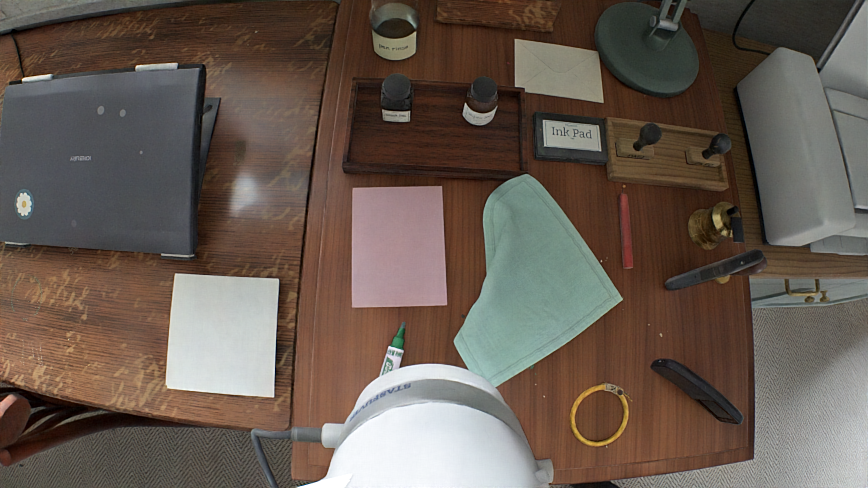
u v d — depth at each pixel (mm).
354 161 541
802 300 1186
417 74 585
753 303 1144
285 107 648
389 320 504
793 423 1274
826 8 633
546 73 599
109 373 532
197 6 688
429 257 521
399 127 556
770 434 1261
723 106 710
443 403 147
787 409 1286
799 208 558
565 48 613
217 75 655
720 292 540
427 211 534
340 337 495
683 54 604
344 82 575
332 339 494
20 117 514
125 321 552
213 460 1141
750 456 495
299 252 596
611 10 619
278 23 686
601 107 594
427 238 526
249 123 638
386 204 533
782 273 640
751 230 654
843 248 621
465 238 534
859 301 1409
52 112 518
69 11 641
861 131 558
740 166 682
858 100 575
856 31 520
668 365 466
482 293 504
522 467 118
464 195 547
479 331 503
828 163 532
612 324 520
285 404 545
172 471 1119
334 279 511
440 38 603
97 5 642
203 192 607
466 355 499
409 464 111
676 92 596
